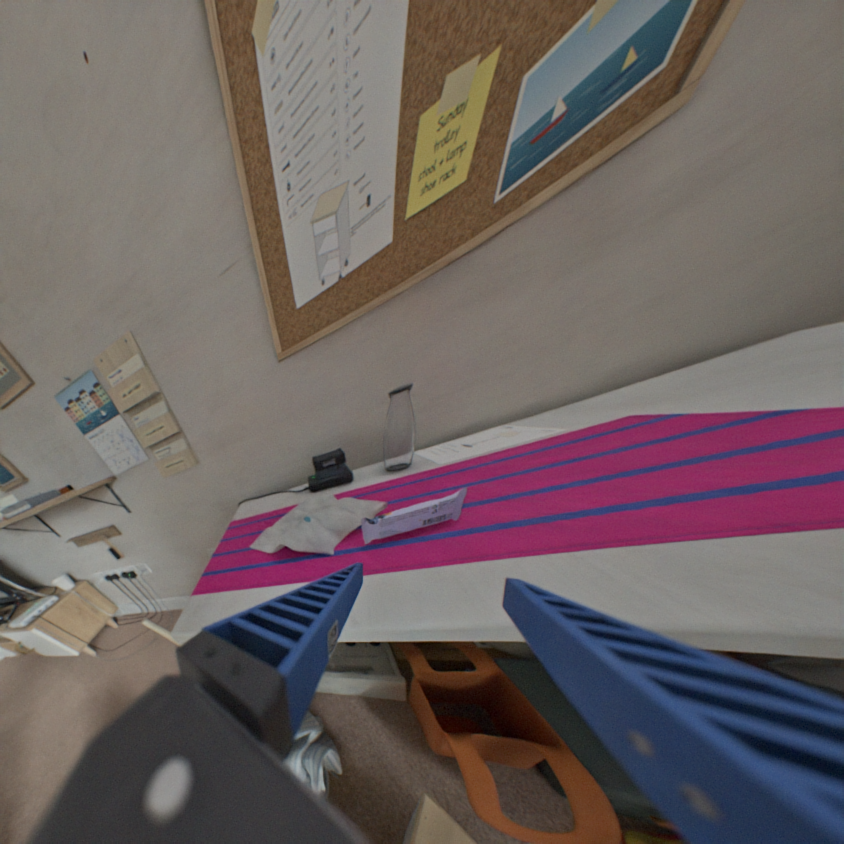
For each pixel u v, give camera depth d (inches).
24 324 24.76
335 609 3.50
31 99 17.05
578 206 15.80
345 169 15.76
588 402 19.38
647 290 17.38
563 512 11.07
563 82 13.91
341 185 16.09
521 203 15.71
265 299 19.71
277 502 27.21
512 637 8.29
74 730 40.05
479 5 13.29
